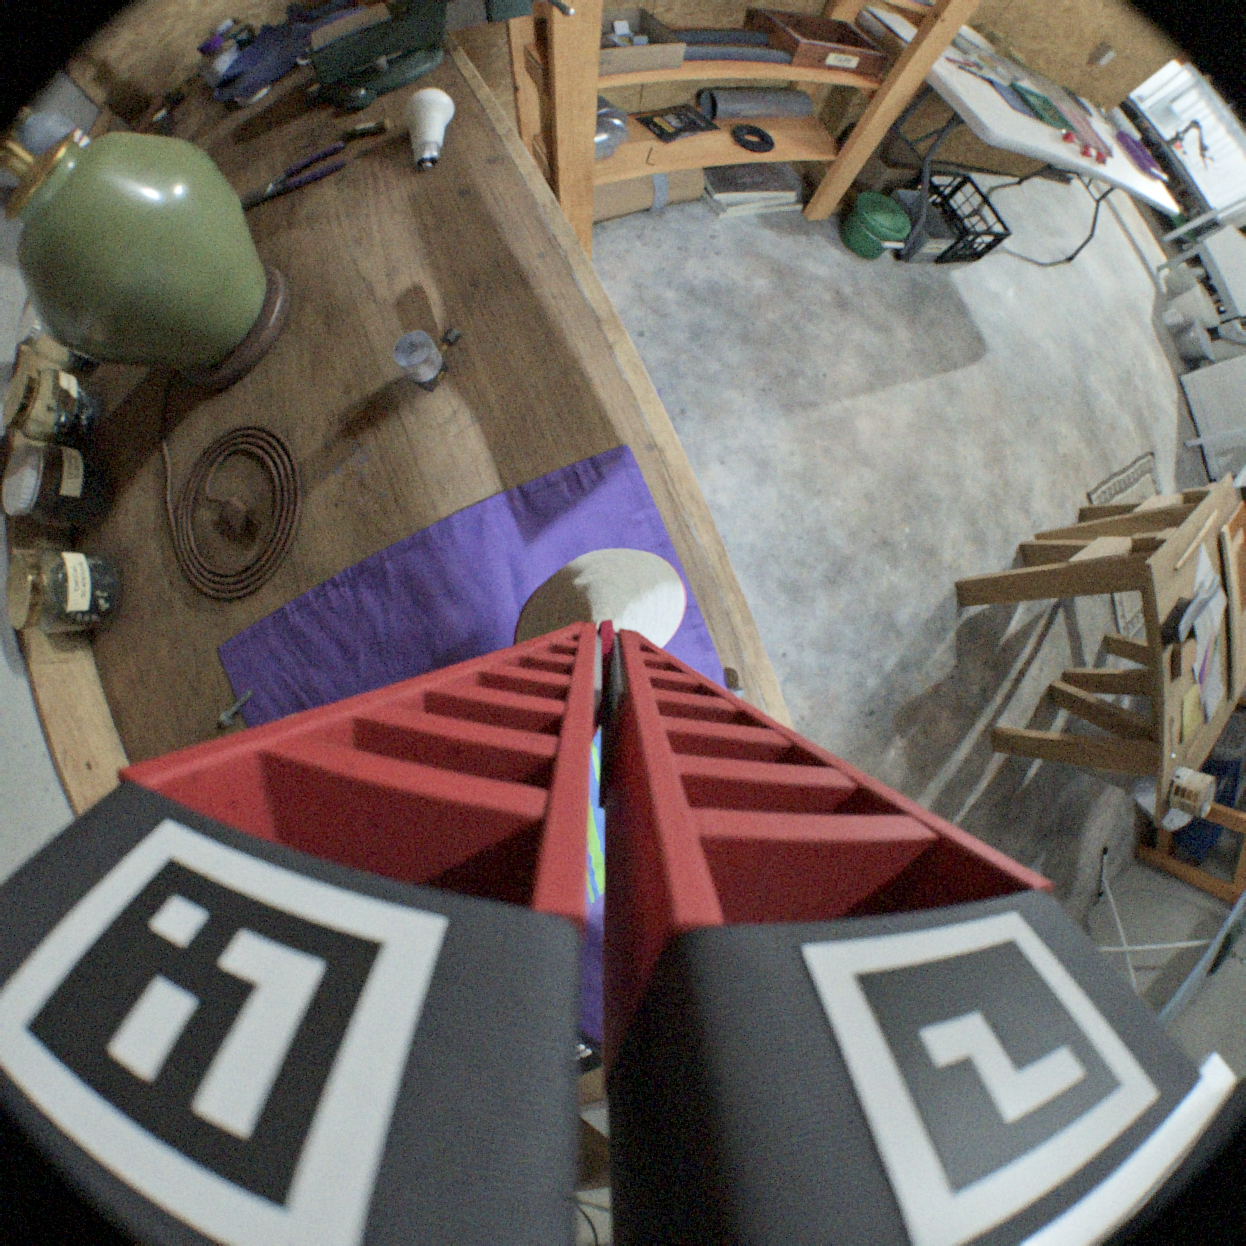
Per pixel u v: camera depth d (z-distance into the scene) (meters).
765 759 0.052
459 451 0.333
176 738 0.320
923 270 1.279
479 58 0.578
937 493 1.313
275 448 0.314
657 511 0.346
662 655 0.081
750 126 0.884
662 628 0.221
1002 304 1.315
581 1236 0.314
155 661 0.315
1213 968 0.595
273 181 0.284
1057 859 1.463
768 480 1.266
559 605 0.149
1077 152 0.553
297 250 0.306
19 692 0.204
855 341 1.269
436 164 0.311
